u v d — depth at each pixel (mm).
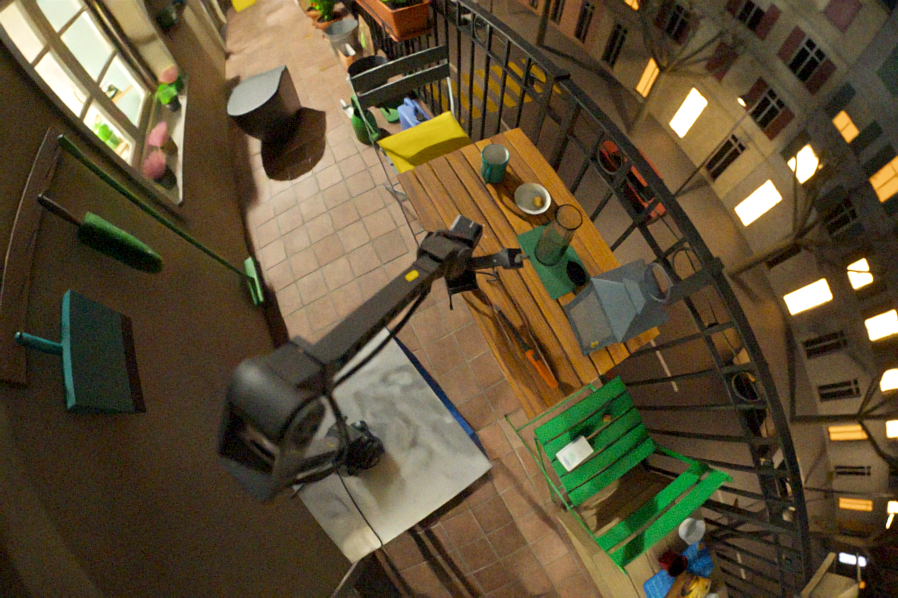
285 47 2316
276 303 1649
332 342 353
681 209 642
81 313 391
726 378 676
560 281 893
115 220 649
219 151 1724
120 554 282
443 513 1381
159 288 817
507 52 885
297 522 968
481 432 1484
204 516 586
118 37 733
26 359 245
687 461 865
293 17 2509
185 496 564
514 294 888
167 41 1100
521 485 1415
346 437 367
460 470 757
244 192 1850
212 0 2229
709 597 752
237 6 2664
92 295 501
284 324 1620
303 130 1976
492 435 1480
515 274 903
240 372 268
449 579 1285
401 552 1324
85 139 496
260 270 1597
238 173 1896
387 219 1770
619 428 1048
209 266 1215
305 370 300
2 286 194
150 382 635
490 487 1415
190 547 477
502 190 973
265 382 267
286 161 1905
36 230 306
